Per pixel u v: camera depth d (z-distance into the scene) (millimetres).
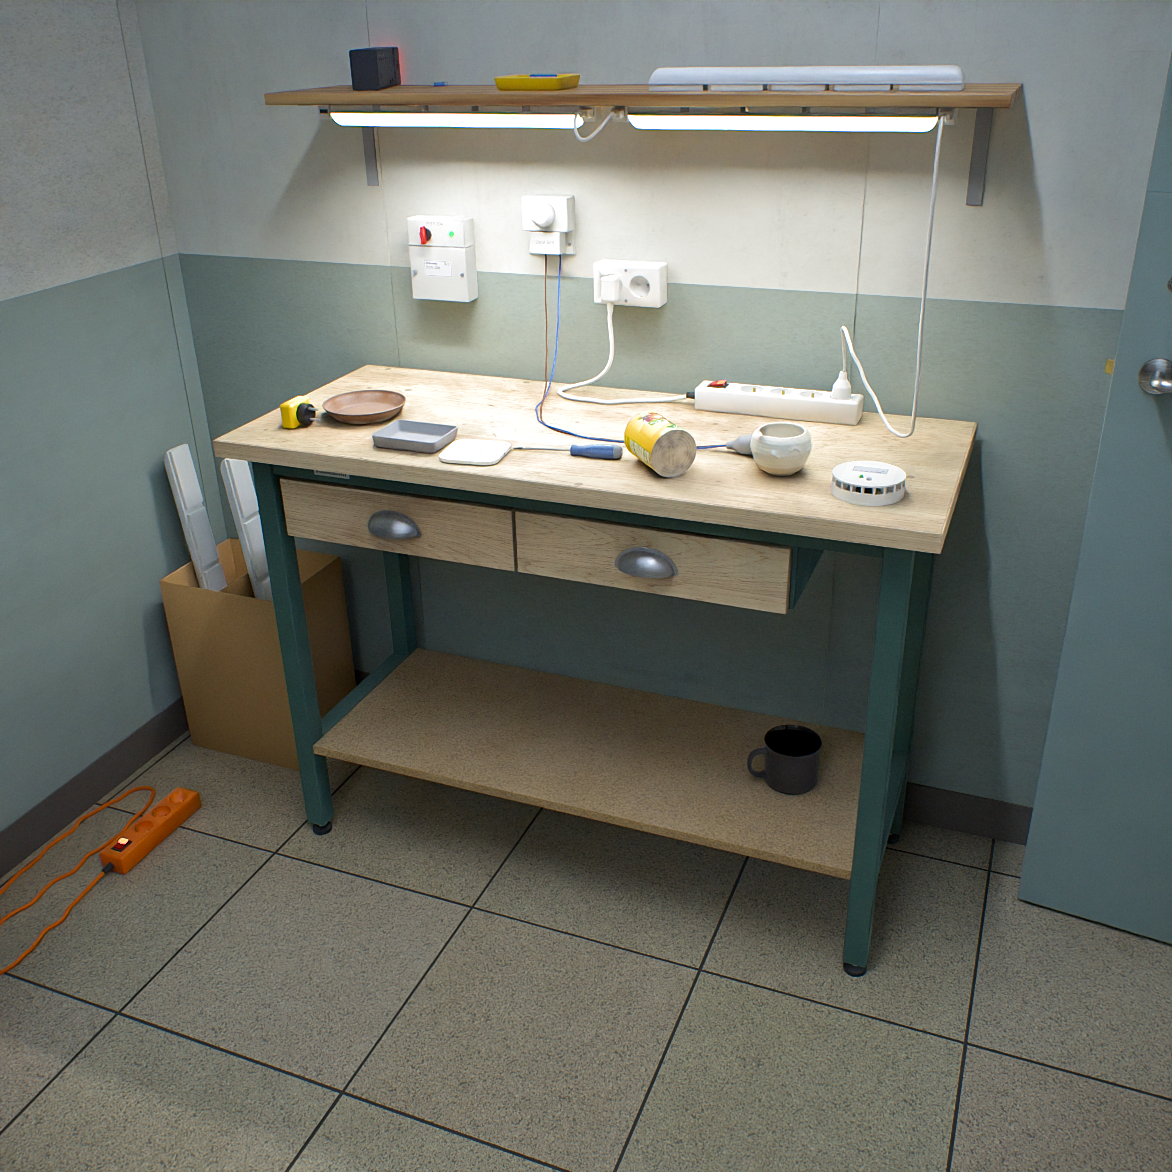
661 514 1696
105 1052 1865
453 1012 1923
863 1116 1724
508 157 2090
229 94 2252
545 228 2083
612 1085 1784
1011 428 1952
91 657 2395
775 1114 1731
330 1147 1698
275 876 2239
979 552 2062
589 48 1956
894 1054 1825
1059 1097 1746
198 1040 1884
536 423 2006
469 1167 1663
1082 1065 1797
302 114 2210
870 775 1793
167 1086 1802
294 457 1913
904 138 1829
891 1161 1656
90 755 2434
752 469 1780
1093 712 1912
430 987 1973
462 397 2153
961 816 2296
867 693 2266
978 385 1943
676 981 1973
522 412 2063
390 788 2487
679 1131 1708
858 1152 1670
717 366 2104
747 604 1754
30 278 2115
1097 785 1960
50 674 2299
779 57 1849
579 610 2446
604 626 2438
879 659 1704
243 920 2131
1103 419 1890
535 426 1991
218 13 2189
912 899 2140
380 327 2342
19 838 2281
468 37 2026
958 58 1754
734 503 1659
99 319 2281
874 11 1771
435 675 2478
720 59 1884
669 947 2044
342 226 2278
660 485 1729
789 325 2022
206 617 2460
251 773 2548
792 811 2030
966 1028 1869
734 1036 1864
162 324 2444
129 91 2267
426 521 1920
